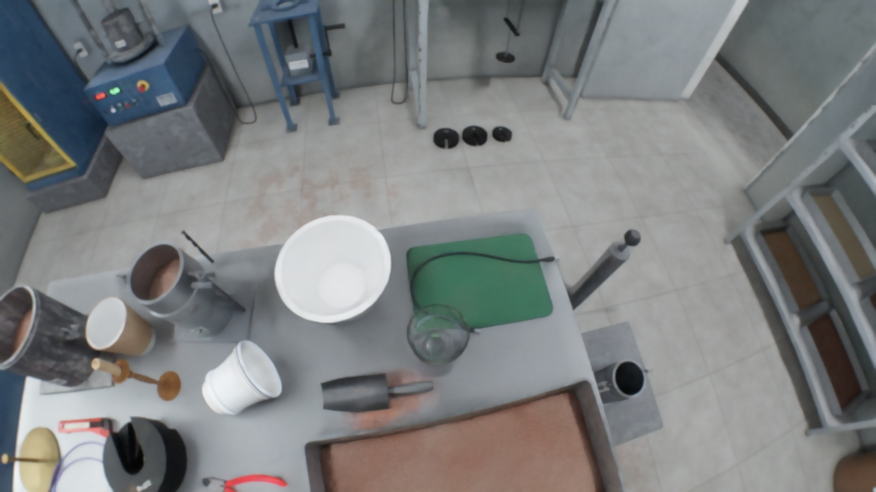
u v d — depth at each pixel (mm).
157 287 495
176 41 1378
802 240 1540
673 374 1357
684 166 2006
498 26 1973
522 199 1789
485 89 2244
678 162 2019
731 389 1312
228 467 487
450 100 2166
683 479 1130
